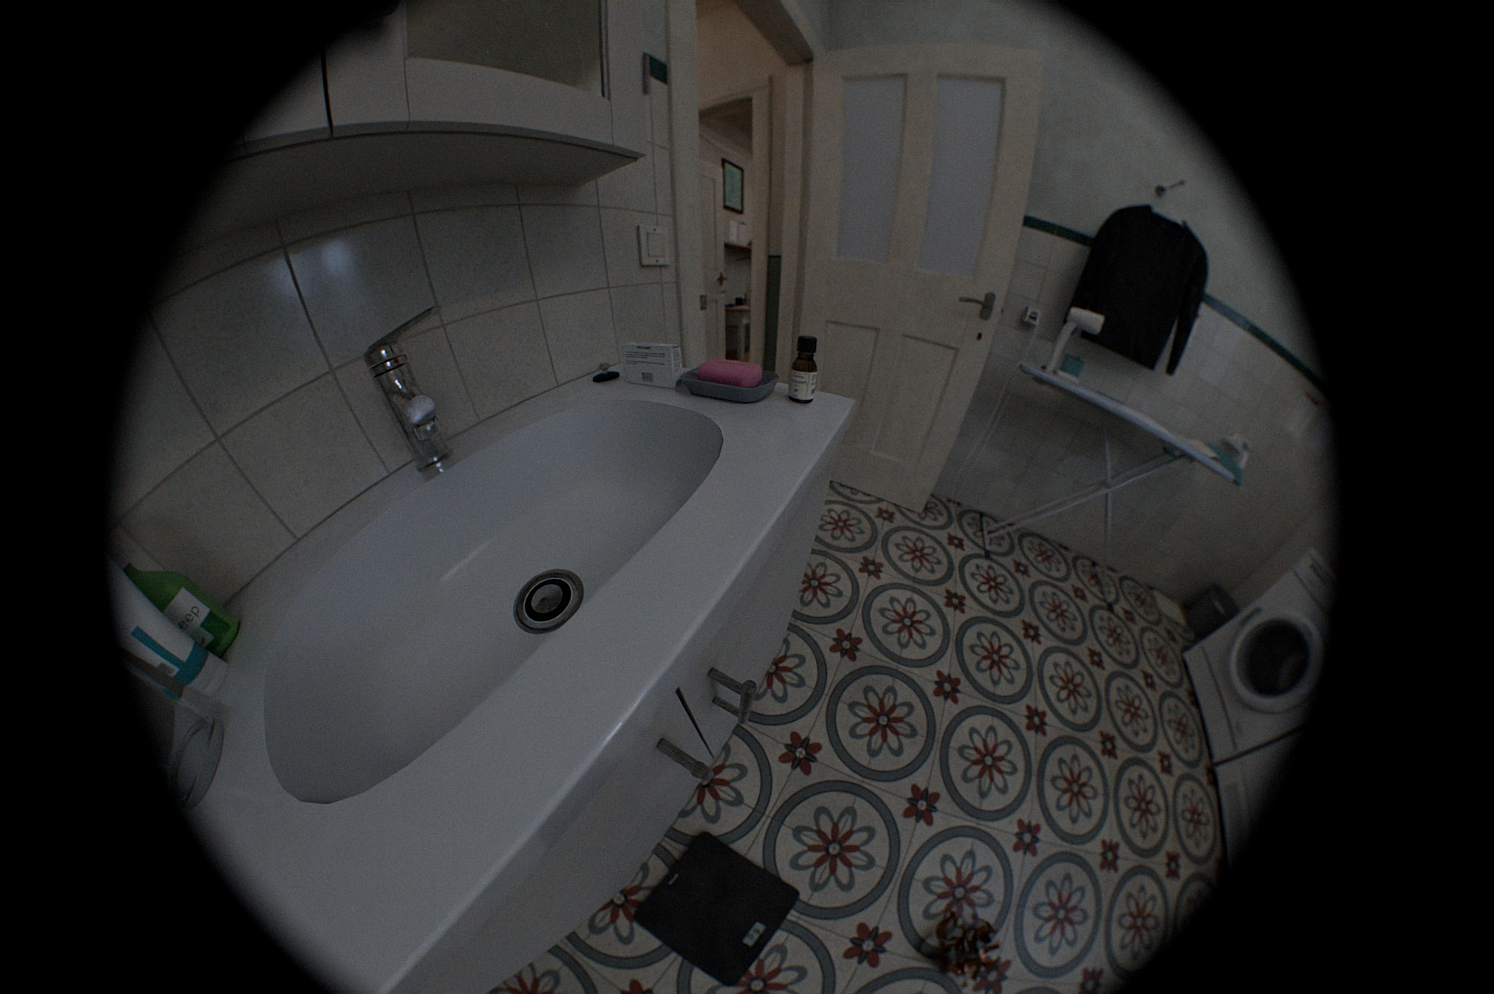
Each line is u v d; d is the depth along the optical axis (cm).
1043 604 99.0
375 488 25.5
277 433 14.1
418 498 25.0
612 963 29.3
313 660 12.9
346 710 13.3
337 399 19.2
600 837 16.6
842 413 34.3
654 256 49.9
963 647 90.9
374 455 25.2
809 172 82.3
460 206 20.7
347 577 18.4
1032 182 50.6
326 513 21.1
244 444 11.0
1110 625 83.4
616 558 34.7
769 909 40.3
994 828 45.9
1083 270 54.9
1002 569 116.1
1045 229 59.3
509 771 8.8
